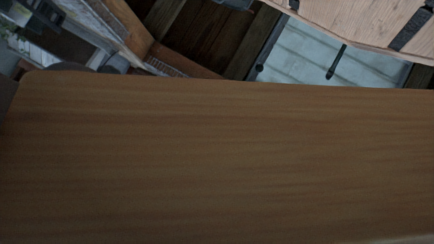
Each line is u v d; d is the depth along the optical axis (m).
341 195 0.090
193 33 2.669
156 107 0.091
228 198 0.081
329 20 0.517
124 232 0.071
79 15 1.609
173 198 0.078
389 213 0.091
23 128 0.078
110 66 2.116
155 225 0.074
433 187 0.099
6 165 0.072
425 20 0.412
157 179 0.080
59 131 0.080
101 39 1.840
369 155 0.100
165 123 0.089
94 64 1.879
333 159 0.096
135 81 0.094
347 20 0.493
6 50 2.273
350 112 0.108
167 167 0.082
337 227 0.084
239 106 0.098
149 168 0.081
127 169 0.079
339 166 0.095
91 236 0.069
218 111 0.095
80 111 0.084
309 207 0.086
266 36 2.599
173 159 0.084
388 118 0.111
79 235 0.068
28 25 1.645
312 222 0.083
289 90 0.107
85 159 0.078
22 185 0.071
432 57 0.473
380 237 0.086
